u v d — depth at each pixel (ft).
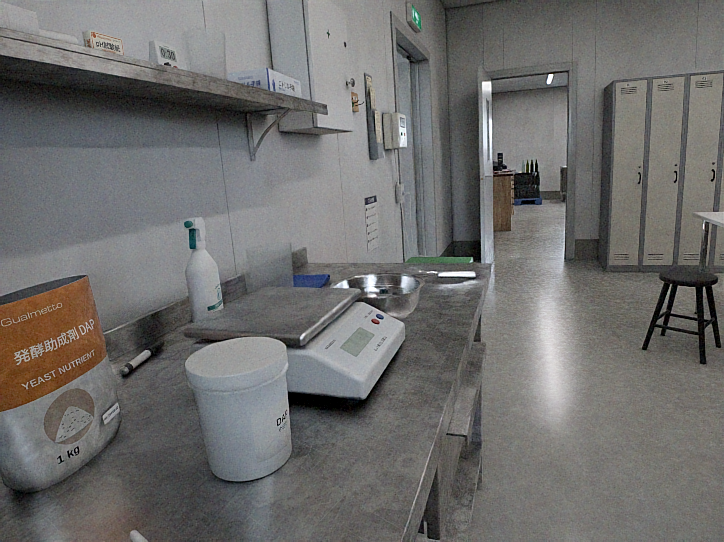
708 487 5.341
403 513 1.543
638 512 5.070
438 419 2.100
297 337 2.237
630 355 9.010
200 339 2.516
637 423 6.751
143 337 3.316
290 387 2.336
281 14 5.134
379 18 9.232
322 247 6.705
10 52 1.867
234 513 1.593
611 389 7.784
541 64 16.250
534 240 21.834
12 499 1.721
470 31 16.733
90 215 3.093
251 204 4.953
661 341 9.541
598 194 16.630
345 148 7.531
